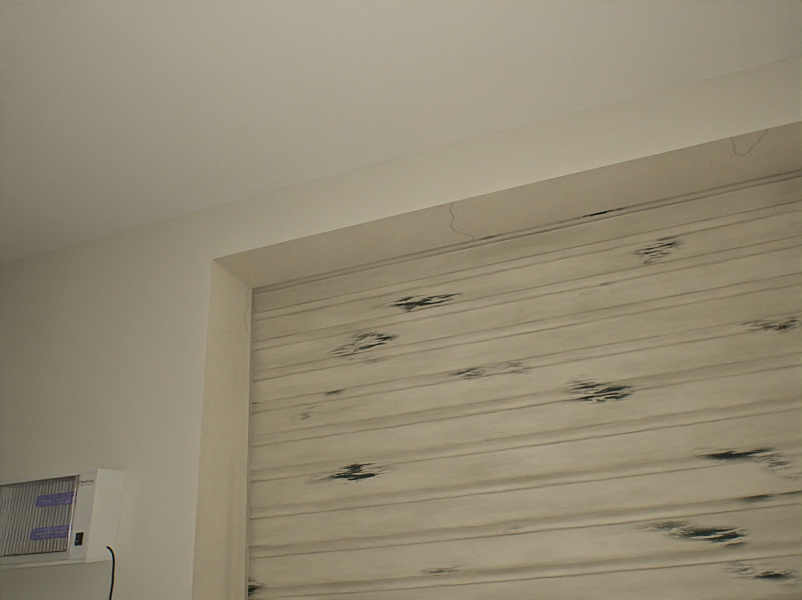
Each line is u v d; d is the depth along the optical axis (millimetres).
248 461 1981
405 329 2040
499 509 1702
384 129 1784
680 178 1790
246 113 1655
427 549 1716
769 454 1552
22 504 1801
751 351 1671
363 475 1868
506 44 1505
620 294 1859
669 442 1639
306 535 1842
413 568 1706
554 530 1634
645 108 1723
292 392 2072
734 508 1524
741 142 1633
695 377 1690
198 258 2015
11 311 2199
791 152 1707
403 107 1697
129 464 1751
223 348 1955
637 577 1527
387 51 1489
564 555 1601
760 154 1702
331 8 1347
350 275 2204
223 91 1564
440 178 1843
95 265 2160
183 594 1531
